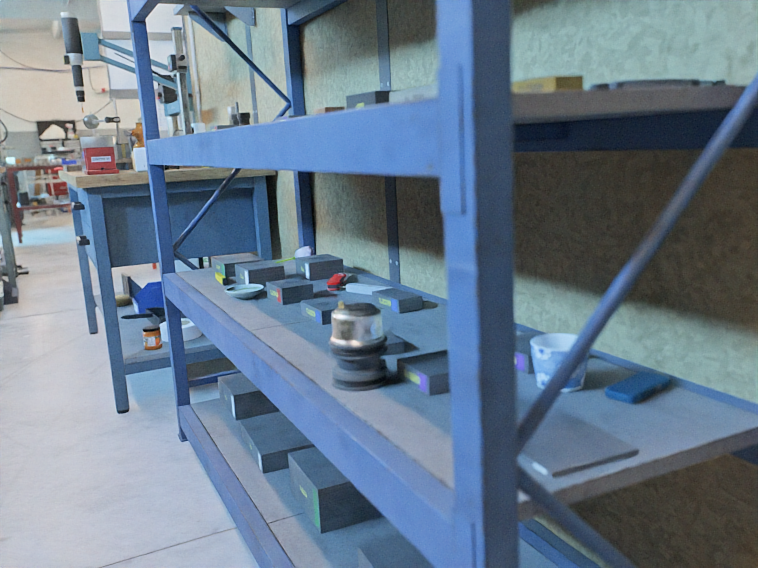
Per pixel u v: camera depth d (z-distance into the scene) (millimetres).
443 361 1072
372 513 1513
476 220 573
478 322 591
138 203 2493
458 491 660
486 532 630
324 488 1454
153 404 2620
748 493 972
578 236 1203
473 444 623
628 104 691
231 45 2162
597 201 1151
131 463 2133
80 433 2387
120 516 1827
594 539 717
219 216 2625
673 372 1058
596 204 1154
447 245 616
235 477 1743
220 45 3105
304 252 2172
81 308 4340
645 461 785
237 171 2230
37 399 2747
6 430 2452
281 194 2626
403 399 1007
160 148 1884
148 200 2506
